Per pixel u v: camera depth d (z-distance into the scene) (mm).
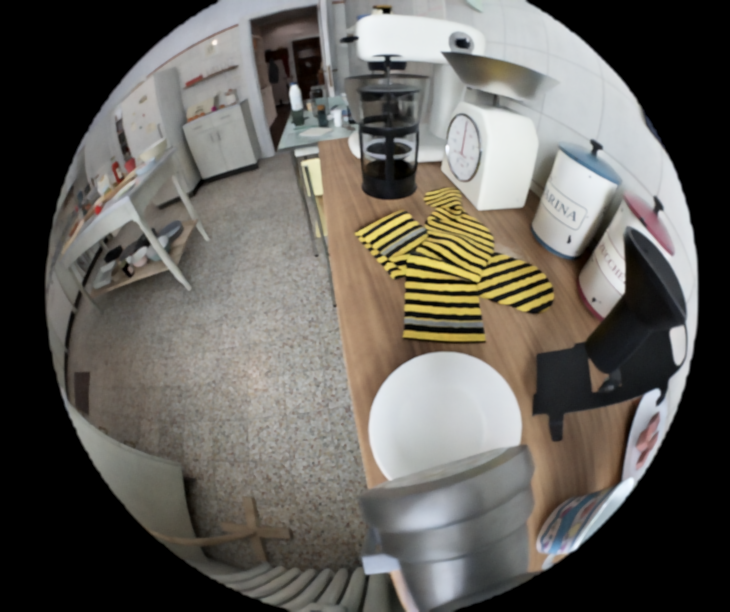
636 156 168
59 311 952
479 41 333
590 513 65
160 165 1076
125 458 404
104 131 1254
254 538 610
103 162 1591
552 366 196
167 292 1499
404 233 355
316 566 565
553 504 132
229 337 1260
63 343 956
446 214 378
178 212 2259
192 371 1126
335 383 1096
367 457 187
